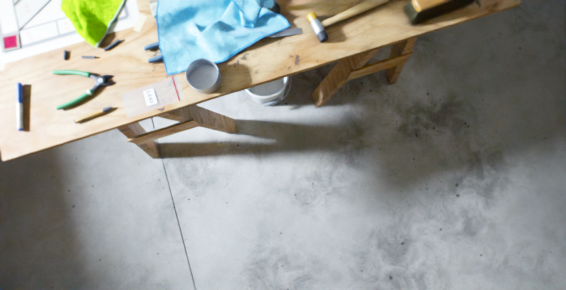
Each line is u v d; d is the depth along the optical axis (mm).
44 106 806
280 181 1593
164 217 1562
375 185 1593
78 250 1536
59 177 1589
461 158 1617
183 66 821
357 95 1665
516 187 1596
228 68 825
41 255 1531
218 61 819
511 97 1669
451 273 1530
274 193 1584
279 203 1576
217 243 1545
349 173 1602
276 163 1607
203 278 1519
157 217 1562
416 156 1617
